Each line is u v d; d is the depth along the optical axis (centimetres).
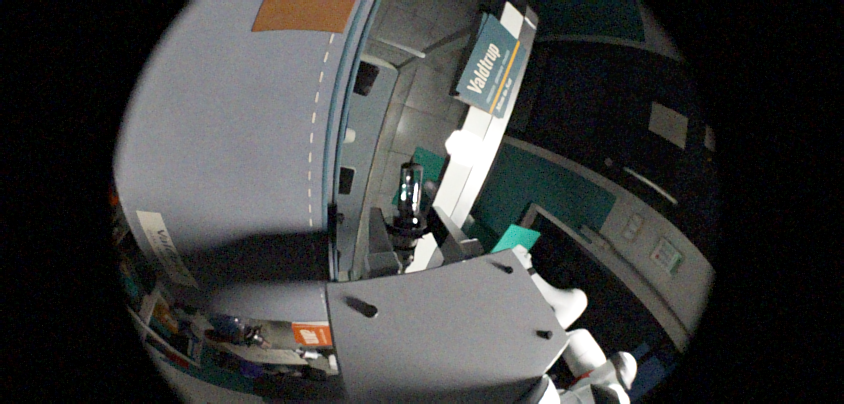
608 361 14.1
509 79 11.9
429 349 6.0
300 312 13.9
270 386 27.1
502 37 9.5
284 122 6.7
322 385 38.0
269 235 9.1
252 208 7.9
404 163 13.1
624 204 50.8
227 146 5.6
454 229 13.6
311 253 11.1
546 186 96.7
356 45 8.0
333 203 13.1
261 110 5.8
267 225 8.8
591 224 68.2
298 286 12.1
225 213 7.0
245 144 6.2
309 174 8.5
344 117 10.2
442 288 8.5
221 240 7.5
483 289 9.0
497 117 13.6
